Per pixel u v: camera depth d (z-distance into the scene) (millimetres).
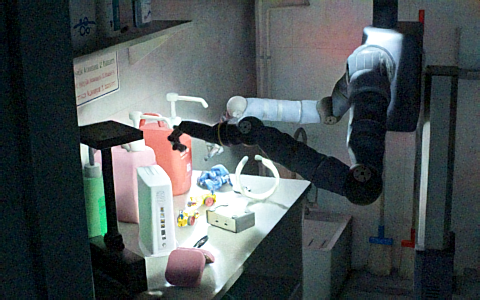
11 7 521
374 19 2091
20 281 564
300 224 2895
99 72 2562
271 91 4078
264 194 2682
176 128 1922
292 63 3994
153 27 2564
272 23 3973
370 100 1828
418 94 2077
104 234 2071
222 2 3554
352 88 1867
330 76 3939
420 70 2066
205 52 3409
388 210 4023
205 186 2834
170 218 2222
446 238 2169
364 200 1712
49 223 574
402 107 2014
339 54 3891
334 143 4030
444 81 2040
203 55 3391
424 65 2067
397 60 1982
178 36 3133
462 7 3610
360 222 4098
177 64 3145
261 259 2997
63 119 604
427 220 2160
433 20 3676
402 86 1997
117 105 2703
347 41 3857
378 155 1752
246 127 1843
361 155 1740
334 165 1738
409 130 2055
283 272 2978
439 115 2069
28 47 534
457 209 3886
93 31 2203
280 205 2622
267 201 2663
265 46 4021
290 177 4174
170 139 1912
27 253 570
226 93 3687
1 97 528
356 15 3805
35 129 549
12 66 534
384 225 4053
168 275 2054
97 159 2475
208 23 3417
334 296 3846
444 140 2084
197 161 3415
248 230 2418
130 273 1987
